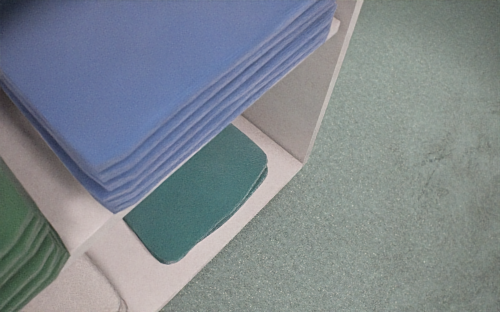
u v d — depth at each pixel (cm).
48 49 30.0
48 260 28.8
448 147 94.1
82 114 27.4
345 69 104.1
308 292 77.3
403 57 107.3
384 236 83.1
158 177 34.2
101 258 67.2
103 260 67.1
